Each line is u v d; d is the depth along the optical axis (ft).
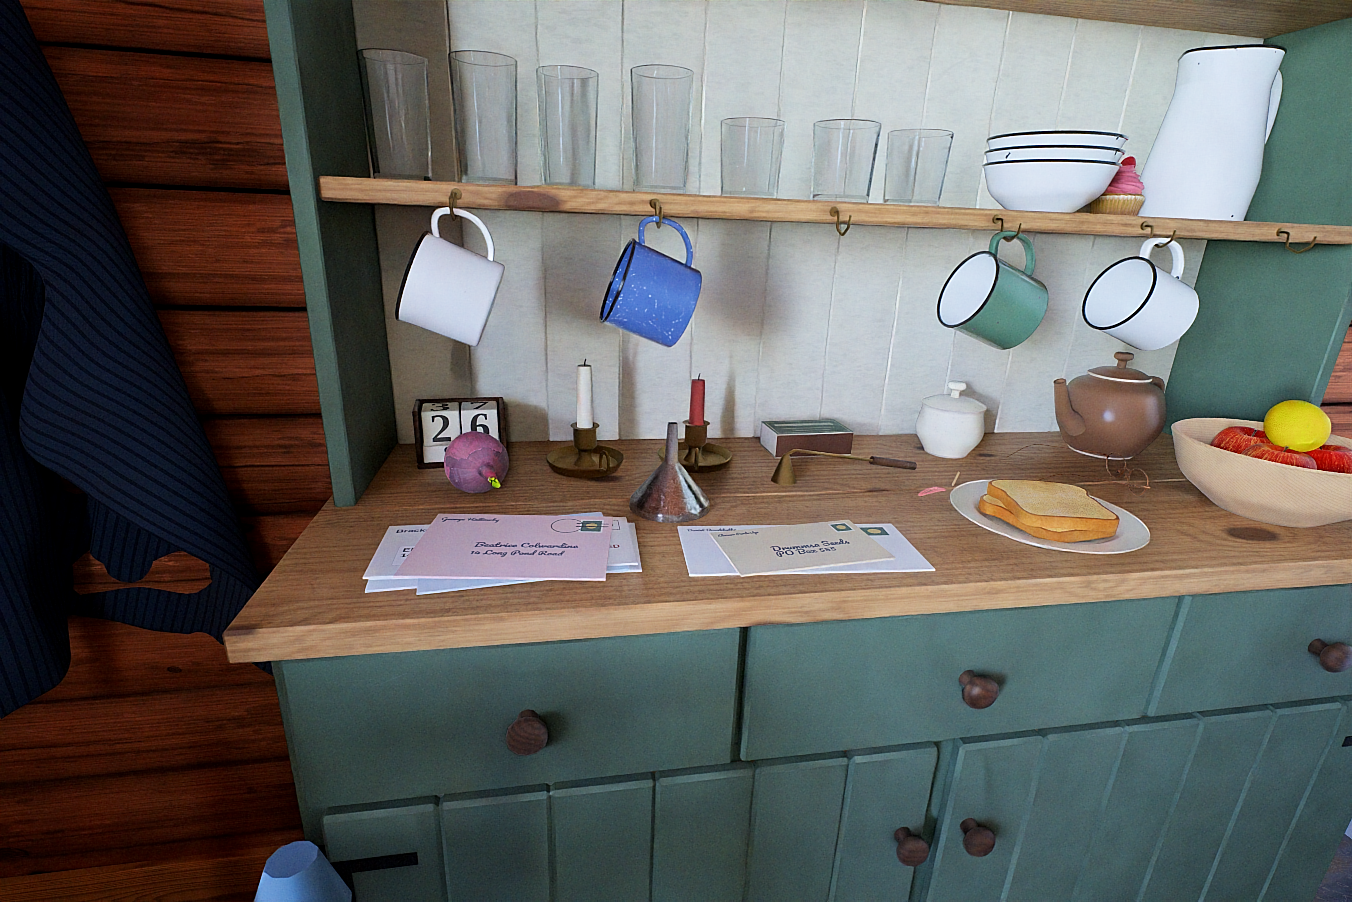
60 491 3.039
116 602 3.240
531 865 2.177
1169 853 2.774
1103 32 3.076
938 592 2.051
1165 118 2.999
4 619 2.526
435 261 2.047
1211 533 2.504
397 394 3.041
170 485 2.680
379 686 1.865
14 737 3.379
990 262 2.553
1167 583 2.210
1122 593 2.189
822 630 2.076
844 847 2.413
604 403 3.228
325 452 3.191
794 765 2.252
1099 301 2.794
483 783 2.036
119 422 2.554
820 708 2.179
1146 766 2.566
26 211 2.317
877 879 2.502
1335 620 2.486
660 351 3.194
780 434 3.093
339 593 1.881
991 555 2.262
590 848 2.198
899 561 2.179
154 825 3.669
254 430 3.142
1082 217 2.609
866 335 3.355
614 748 2.082
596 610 1.861
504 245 2.916
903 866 2.504
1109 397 3.189
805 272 3.194
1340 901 4.260
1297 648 2.499
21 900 3.598
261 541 3.288
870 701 2.207
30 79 2.306
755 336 3.253
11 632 2.550
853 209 2.439
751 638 2.052
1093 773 2.524
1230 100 2.781
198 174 2.788
